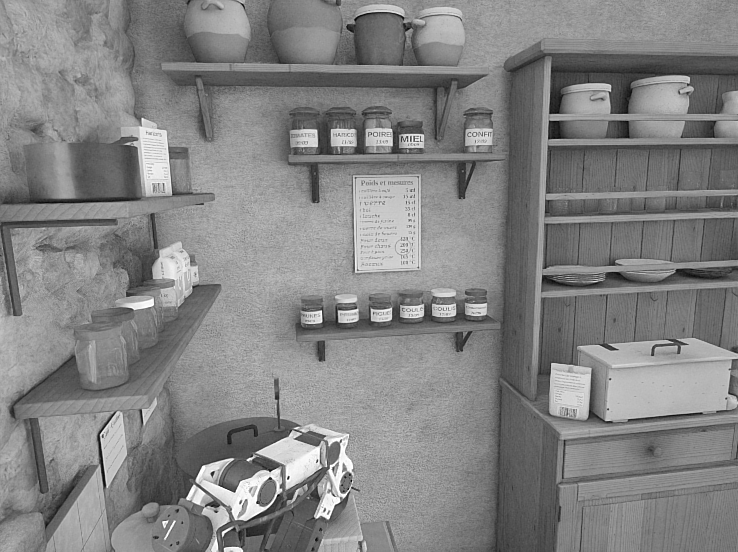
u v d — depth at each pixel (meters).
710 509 1.712
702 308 2.071
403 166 1.812
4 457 0.793
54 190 0.755
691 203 1.978
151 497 1.614
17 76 0.921
